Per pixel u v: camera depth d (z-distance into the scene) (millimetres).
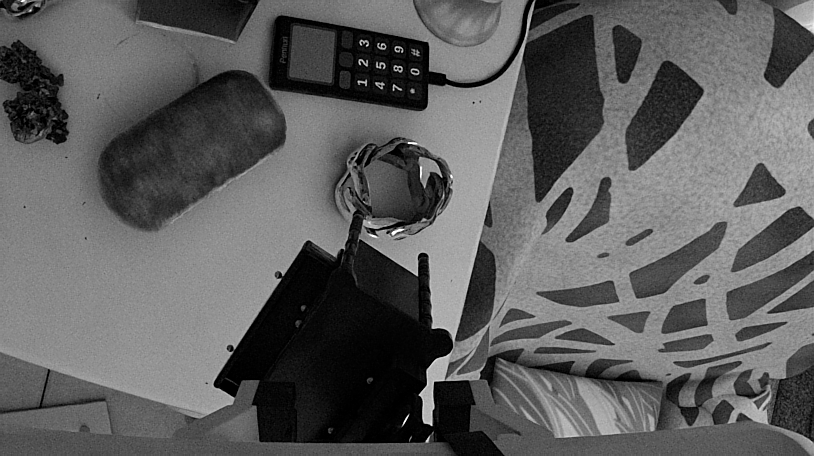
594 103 673
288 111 501
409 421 189
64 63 436
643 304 887
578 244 768
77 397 1185
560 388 1025
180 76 470
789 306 856
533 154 715
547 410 1005
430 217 492
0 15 417
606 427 1055
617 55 674
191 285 463
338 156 514
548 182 709
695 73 643
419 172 525
